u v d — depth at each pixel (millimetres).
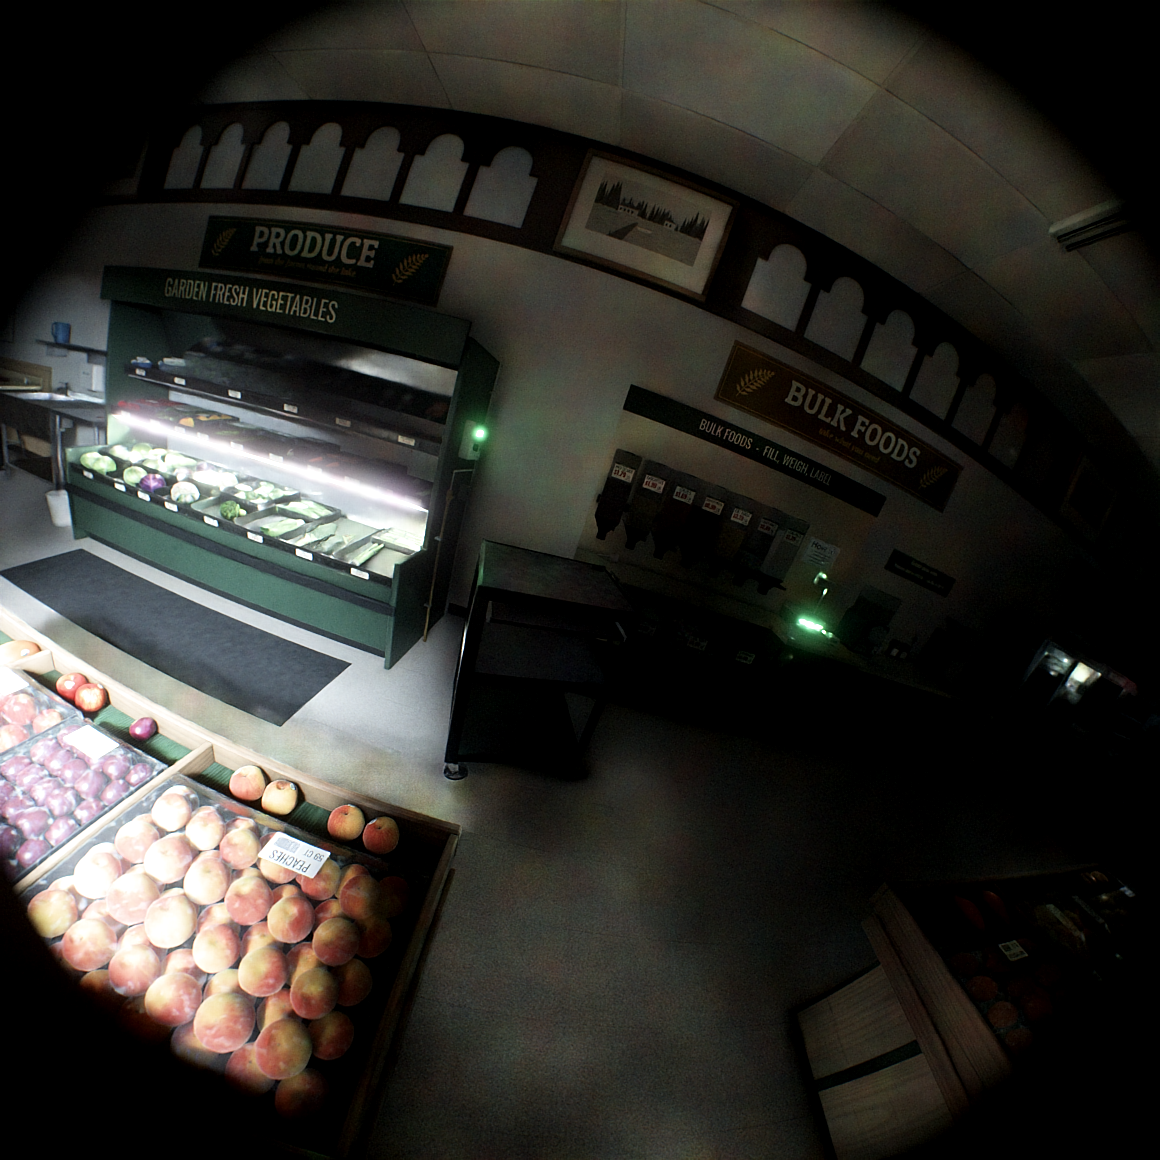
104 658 1219
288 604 1935
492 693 1954
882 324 2134
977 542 2714
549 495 2607
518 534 2709
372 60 1201
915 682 2480
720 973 1093
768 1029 917
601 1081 713
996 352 2108
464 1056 691
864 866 1736
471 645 1282
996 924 738
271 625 1992
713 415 2409
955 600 2916
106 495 1652
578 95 1401
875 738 2658
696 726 2615
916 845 1975
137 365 1745
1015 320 1709
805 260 2014
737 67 1023
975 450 2415
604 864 1425
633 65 1148
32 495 1844
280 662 1764
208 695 1382
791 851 1745
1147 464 1956
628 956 1092
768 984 1074
